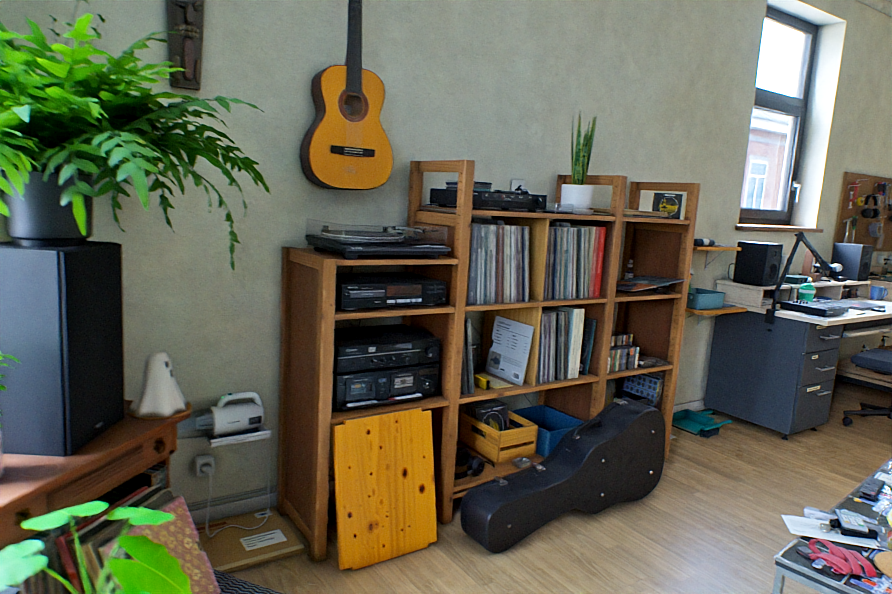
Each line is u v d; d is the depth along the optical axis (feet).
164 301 7.258
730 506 9.308
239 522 7.923
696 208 10.231
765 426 12.440
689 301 12.002
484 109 9.307
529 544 7.949
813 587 5.375
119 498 6.520
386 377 7.672
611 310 9.475
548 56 9.818
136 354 7.182
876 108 16.000
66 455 5.428
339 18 7.868
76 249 5.395
